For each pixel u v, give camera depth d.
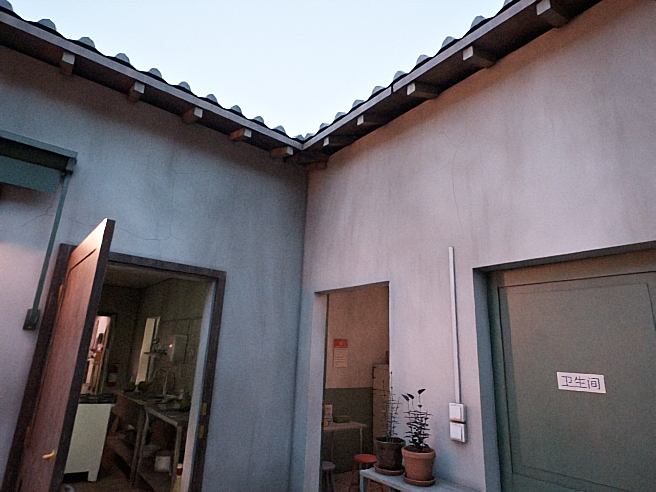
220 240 3.165
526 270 2.154
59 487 1.440
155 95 2.895
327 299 3.527
